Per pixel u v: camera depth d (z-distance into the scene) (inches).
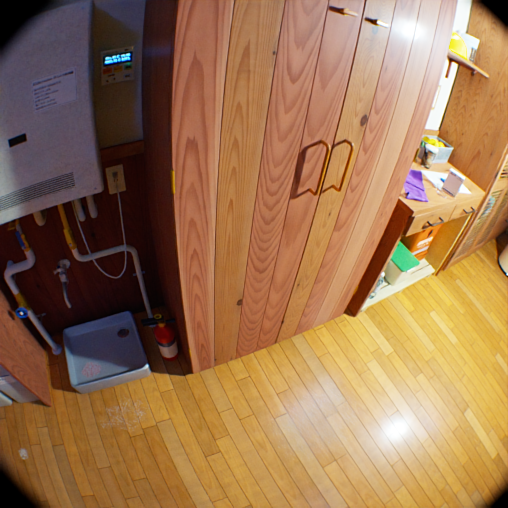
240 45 20.02
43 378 46.55
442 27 24.65
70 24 17.02
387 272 77.57
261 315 50.93
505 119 49.50
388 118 32.94
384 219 48.80
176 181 26.69
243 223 34.49
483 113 54.85
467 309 77.10
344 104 28.82
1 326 35.03
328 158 31.29
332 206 39.85
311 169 33.49
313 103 27.23
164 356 56.64
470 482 40.06
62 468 36.31
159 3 19.41
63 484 33.90
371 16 21.53
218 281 39.47
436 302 77.78
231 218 33.11
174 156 24.83
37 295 47.16
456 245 75.92
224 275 39.21
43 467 34.76
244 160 28.63
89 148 27.95
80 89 22.83
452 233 75.44
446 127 67.26
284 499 40.82
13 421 38.96
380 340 67.42
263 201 33.58
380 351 65.27
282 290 48.48
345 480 43.85
